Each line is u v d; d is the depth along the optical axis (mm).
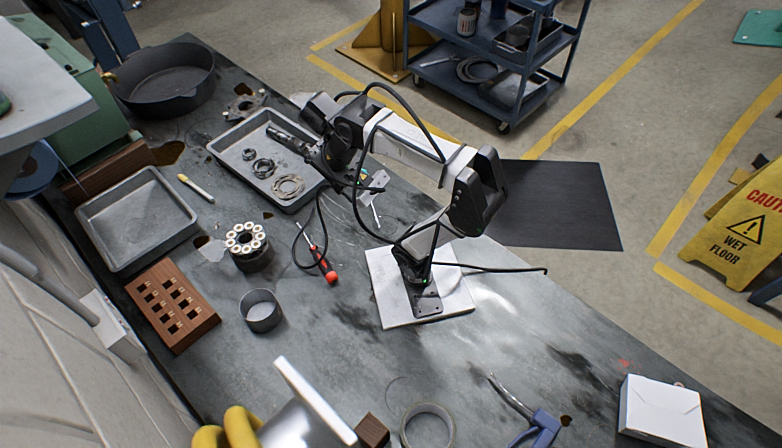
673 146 2597
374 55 3174
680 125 2707
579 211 2316
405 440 806
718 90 2908
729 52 3160
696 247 2058
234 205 1225
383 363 952
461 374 935
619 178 2452
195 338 983
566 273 2101
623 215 2298
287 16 3570
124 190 1234
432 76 2811
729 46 3204
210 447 253
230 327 1009
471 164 705
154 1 3820
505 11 2564
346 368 948
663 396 828
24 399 349
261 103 1430
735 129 2675
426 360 954
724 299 1995
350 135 754
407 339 983
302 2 3703
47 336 482
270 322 980
